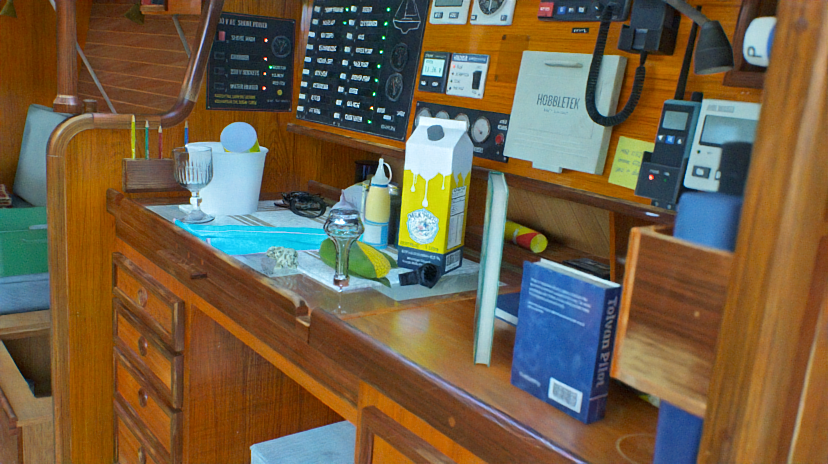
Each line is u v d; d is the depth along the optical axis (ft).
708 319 1.724
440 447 2.841
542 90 4.205
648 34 3.659
